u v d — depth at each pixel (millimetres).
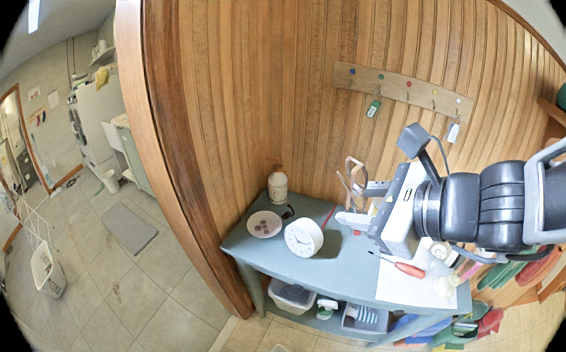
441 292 357
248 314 951
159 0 178
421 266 450
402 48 367
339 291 418
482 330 485
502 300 559
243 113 528
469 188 124
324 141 595
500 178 92
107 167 1765
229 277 650
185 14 243
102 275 954
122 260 1135
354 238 556
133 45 208
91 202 1597
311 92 529
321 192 703
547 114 169
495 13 160
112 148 1730
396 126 481
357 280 441
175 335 789
